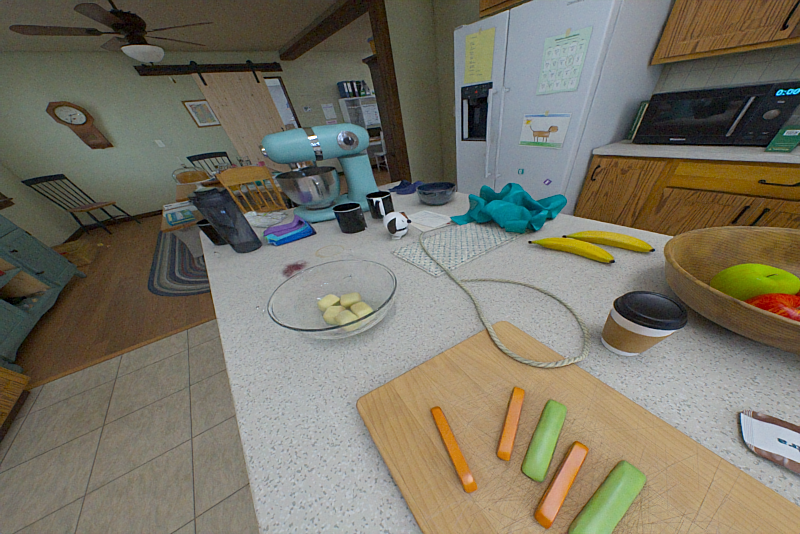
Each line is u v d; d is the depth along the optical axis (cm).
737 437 25.8
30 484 99.0
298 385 35.8
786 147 107.6
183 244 299.4
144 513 87.9
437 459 25.1
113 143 360.6
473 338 37.5
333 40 382.3
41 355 161.1
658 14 126.0
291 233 80.8
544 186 171.2
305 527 23.2
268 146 76.8
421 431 27.4
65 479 99.3
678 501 21.0
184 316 181.0
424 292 51.0
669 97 132.1
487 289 49.8
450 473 24.1
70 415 122.9
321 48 418.1
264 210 212.4
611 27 112.7
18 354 164.0
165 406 122.0
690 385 30.6
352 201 99.3
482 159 196.7
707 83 148.0
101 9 163.9
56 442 112.2
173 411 119.4
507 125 167.6
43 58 298.2
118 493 93.6
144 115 362.9
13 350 151.6
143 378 137.6
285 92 438.0
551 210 75.8
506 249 62.3
